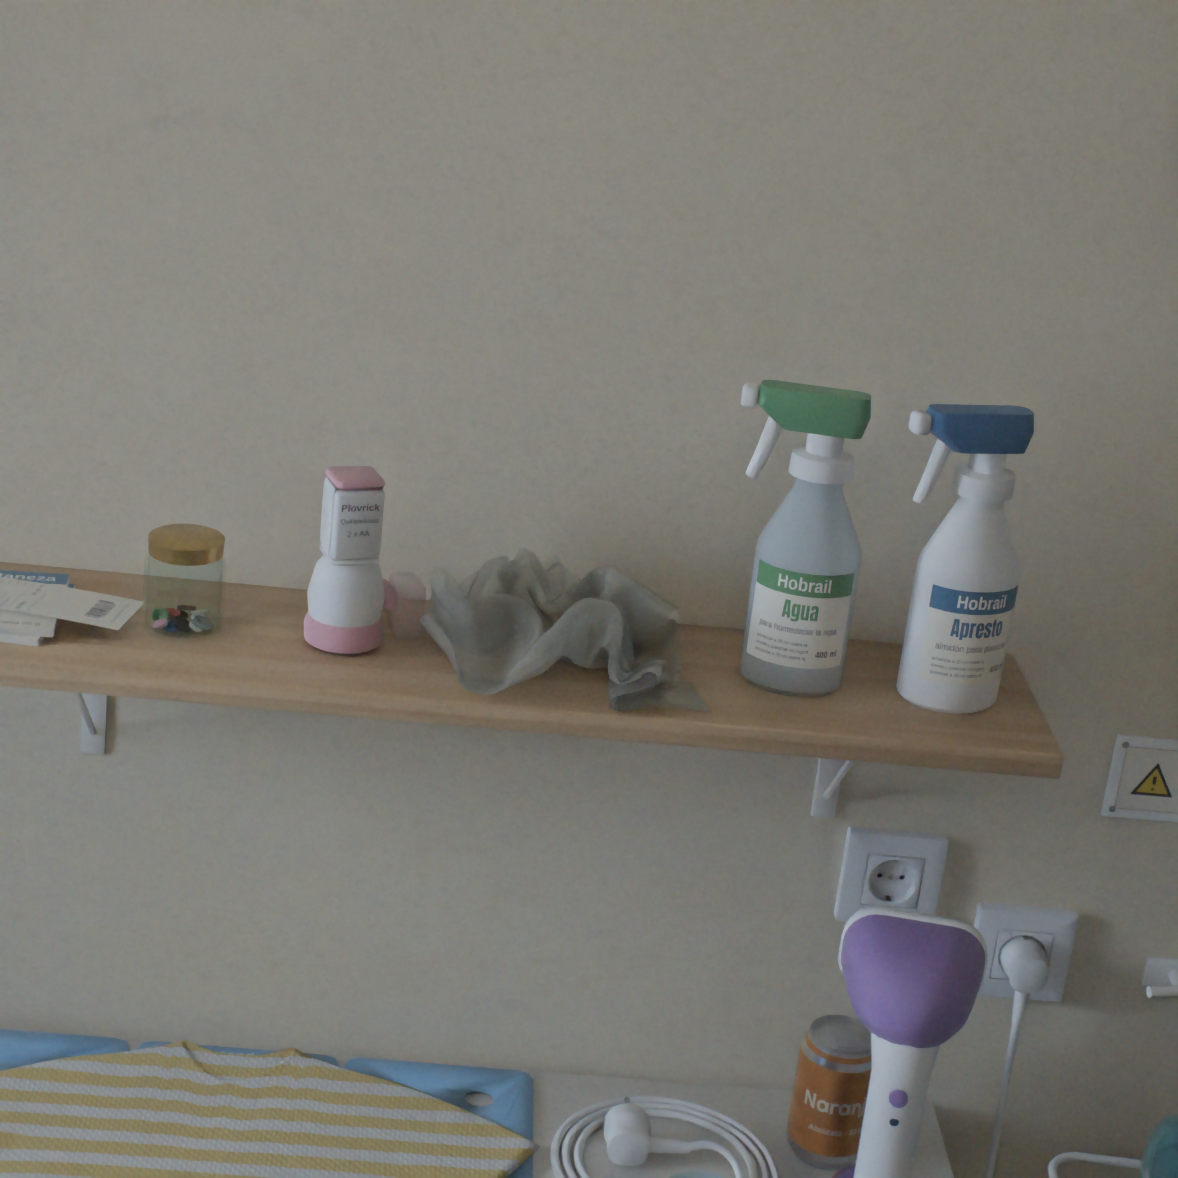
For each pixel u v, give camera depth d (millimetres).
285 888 1878
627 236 1693
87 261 1692
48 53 1638
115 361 1719
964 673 1674
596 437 1747
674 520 1772
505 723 1621
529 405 1737
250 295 1703
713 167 1676
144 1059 1867
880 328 1721
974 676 1677
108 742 1829
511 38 1640
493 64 1647
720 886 1885
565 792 1852
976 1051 1946
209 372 1723
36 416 1733
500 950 1903
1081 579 1796
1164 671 1825
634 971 1912
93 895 1877
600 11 1635
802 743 1631
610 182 1678
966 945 1663
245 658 1647
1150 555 1790
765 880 1884
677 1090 1924
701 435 1748
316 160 1669
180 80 1646
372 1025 1926
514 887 1882
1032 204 1690
